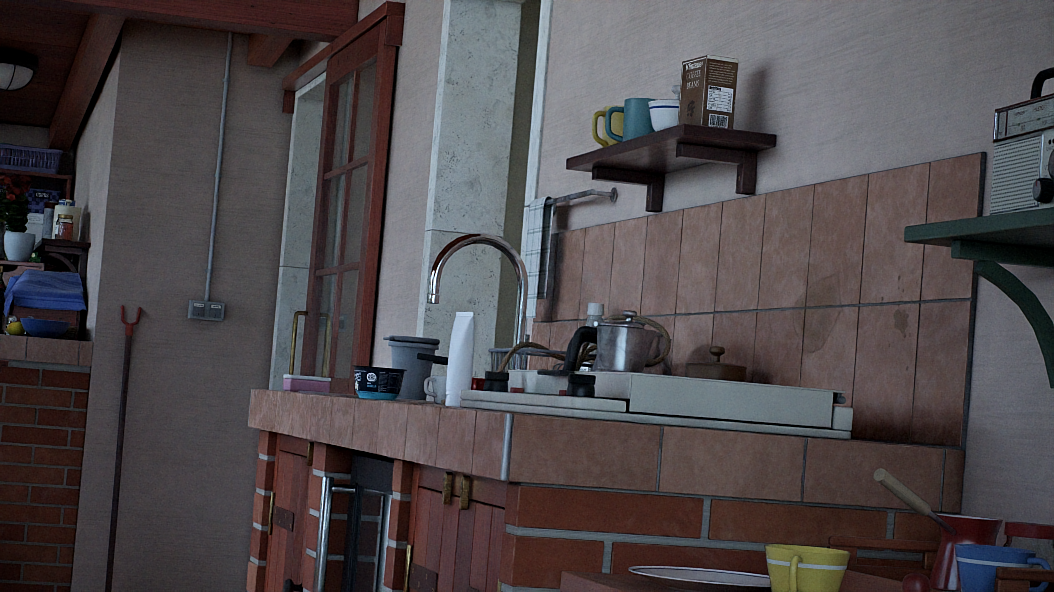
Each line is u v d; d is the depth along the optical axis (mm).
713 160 3614
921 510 2444
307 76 7982
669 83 4115
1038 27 2742
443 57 5967
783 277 3456
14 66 8878
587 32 4674
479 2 5974
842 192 3262
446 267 5925
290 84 8230
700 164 3886
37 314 8602
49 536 8147
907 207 3041
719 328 3710
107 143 8476
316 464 3983
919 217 3001
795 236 3424
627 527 2693
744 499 2742
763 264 3543
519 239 6407
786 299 3435
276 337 8303
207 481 8314
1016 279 2534
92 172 9129
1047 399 2634
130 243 8259
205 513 8309
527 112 6426
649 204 4082
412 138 6295
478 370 5942
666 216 4032
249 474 8361
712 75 3594
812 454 2761
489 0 5983
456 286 5931
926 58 3047
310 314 7386
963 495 2819
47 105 9941
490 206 5966
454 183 5939
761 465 2740
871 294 3129
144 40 8297
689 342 3848
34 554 8128
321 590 3832
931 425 2906
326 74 7512
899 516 2799
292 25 7246
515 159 6411
